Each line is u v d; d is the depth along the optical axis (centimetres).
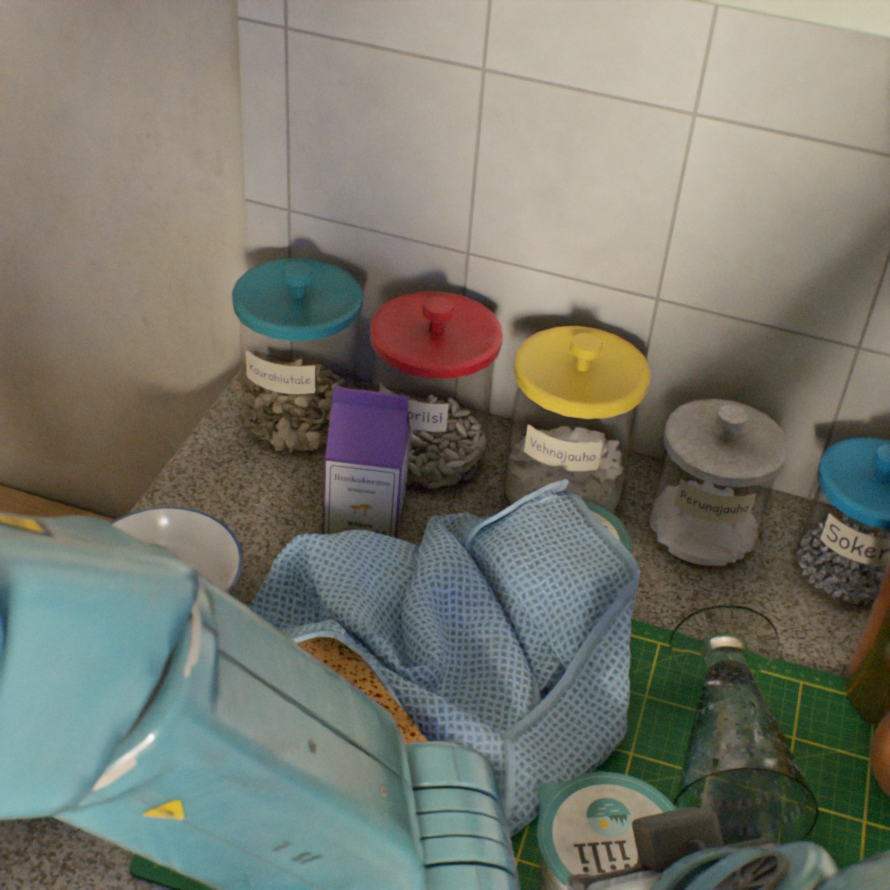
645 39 87.6
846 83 85.1
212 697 33.8
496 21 90.2
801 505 105.9
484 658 87.7
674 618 95.9
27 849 78.6
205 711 33.4
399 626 89.2
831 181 89.4
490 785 48.6
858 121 86.3
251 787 35.4
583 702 86.0
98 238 114.9
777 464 94.7
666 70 88.4
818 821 83.3
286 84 98.5
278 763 35.9
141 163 108.3
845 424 100.9
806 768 86.3
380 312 100.2
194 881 77.4
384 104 96.9
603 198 95.8
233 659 35.8
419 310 101.0
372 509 96.4
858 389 98.7
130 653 31.4
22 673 29.3
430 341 98.2
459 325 99.9
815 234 92.2
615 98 90.8
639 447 108.7
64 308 121.5
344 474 94.7
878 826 83.3
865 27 51.0
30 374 128.5
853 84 84.9
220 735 33.9
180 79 102.1
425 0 90.9
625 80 89.8
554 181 96.2
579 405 93.4
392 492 95.3
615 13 87.1
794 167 89.7
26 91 107.6
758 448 96.1
